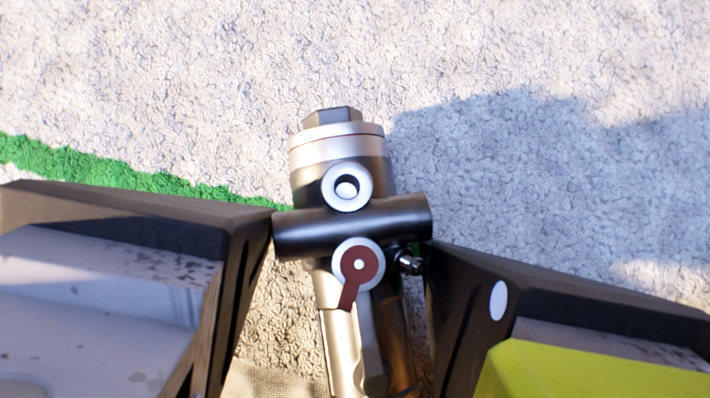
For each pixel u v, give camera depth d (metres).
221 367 0.068
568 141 0.127
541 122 0.128
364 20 0.130
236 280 0.071
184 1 0.130
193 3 0.130
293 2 0.131
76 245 0.051
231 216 0.060
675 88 0.130
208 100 0.127
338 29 0.130
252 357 0.119
